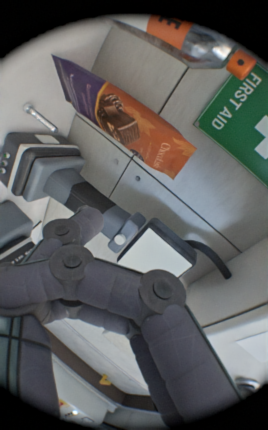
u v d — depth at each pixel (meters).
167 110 0.231
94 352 1.072
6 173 0.229
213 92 0.198
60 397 1.052
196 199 0.268
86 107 0.214
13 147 0.210
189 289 0.330
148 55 0.208
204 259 0.307
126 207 0.333
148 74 0.219
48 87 0.212
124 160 0.293
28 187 0.230
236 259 0.268
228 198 0.246
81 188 0.249
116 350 0.659
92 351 1.080
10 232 0.269
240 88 0.181
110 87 0.177
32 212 0.401
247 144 0.204
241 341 0.178
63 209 0.420
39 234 0.514
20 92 0.187
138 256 0.255
